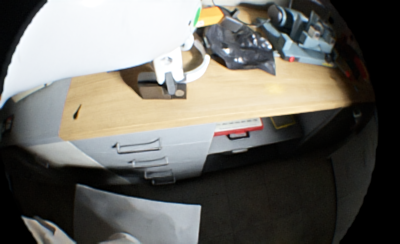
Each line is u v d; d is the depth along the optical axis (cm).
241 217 112.2
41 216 98.8
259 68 47.9
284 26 55.3
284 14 49.5
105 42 6.5
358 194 65.7
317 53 54.0
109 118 43.0
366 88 55.9
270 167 127.9
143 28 7.5
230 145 85.3
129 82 48.0
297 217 108.3
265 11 71.8
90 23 5.2
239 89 47.1
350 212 69.6
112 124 42.3
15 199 88.6
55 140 42.2
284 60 52.8
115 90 46.8
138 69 50.1
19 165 63.8
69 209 108.8
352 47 80.1
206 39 46.2
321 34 46.6
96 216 44.8
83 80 49.1
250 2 69.1
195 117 43.3
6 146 37.4
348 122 76.7
